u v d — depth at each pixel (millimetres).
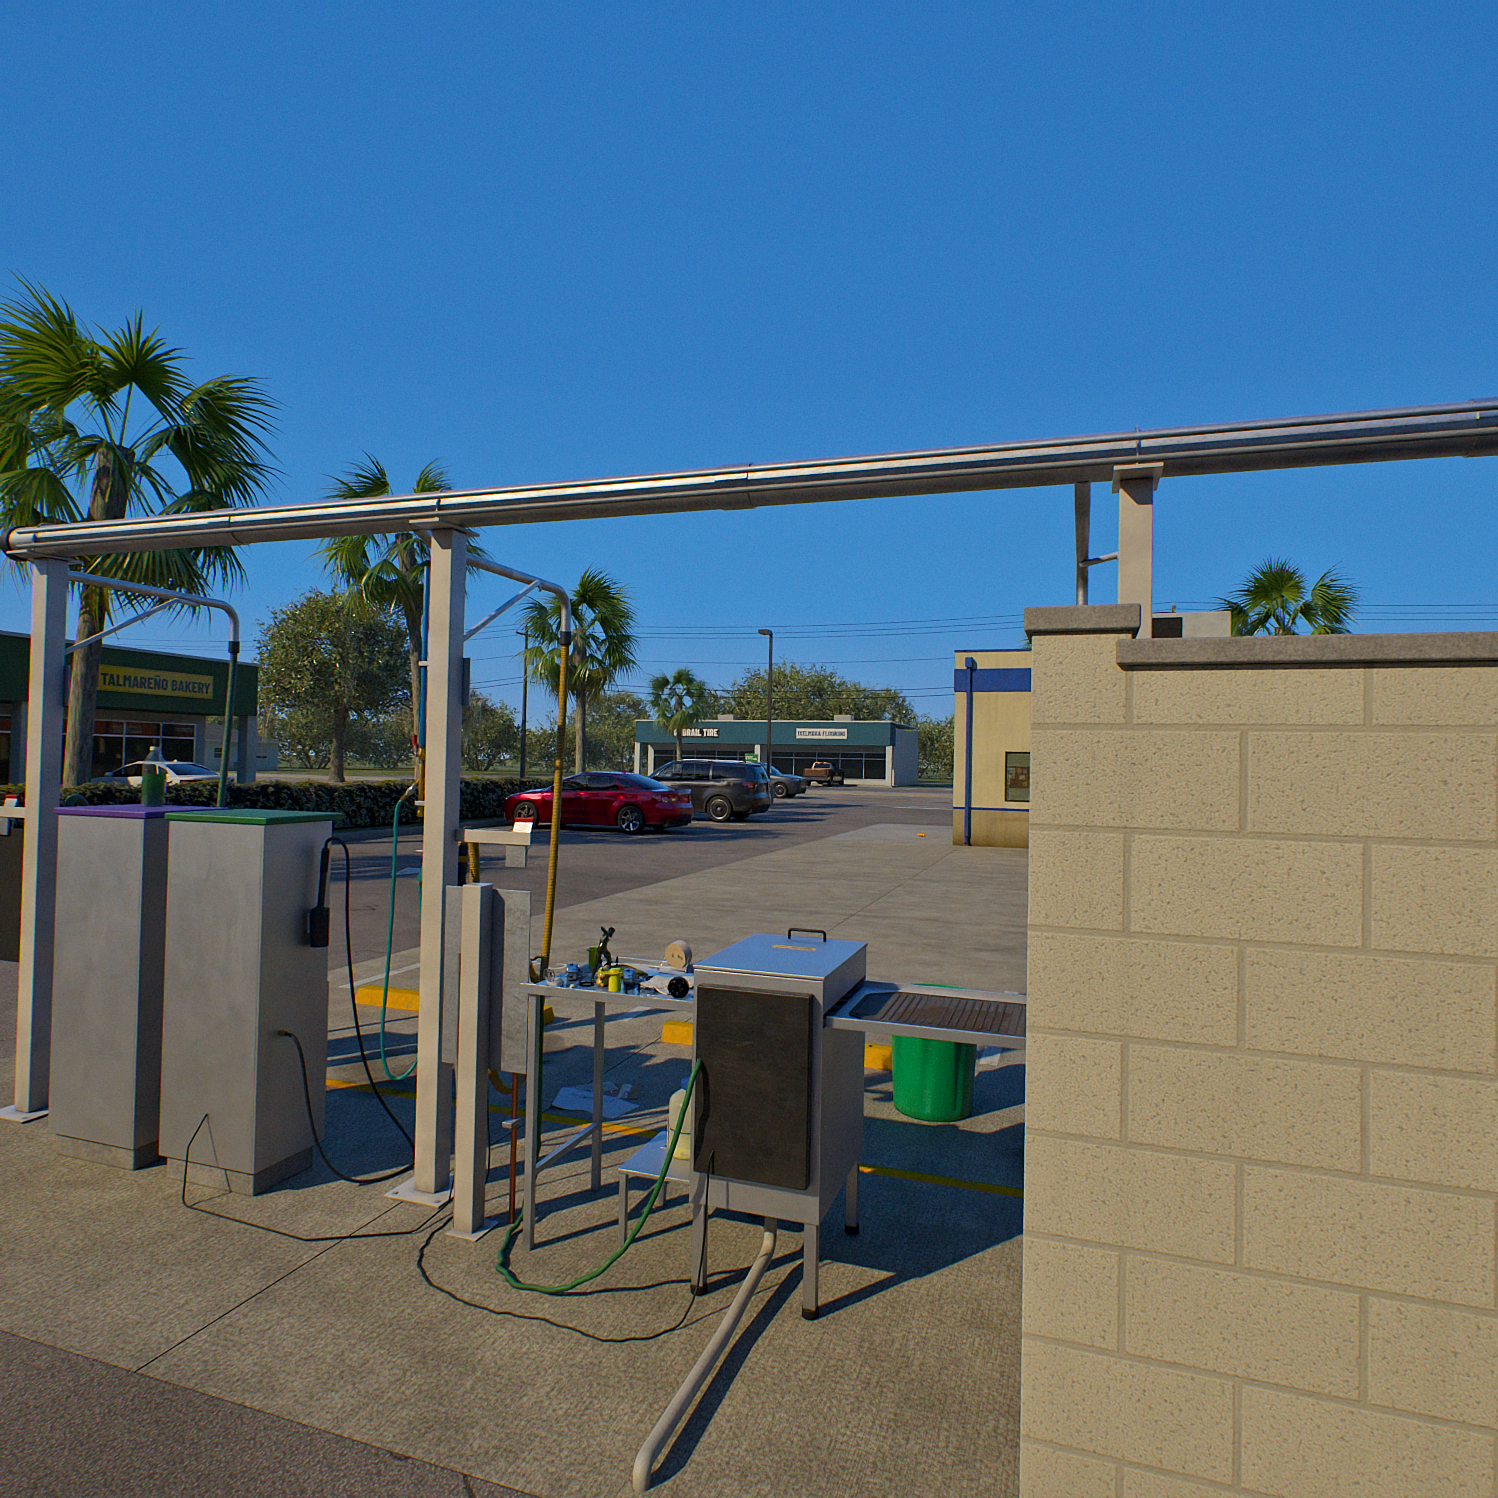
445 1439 2447
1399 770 1729
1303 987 1770
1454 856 1699
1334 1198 1745
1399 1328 1708
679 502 3521
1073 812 1909
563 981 3491
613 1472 2345
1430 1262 1695
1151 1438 1834
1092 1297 1875
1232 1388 1791
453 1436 2458
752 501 3446
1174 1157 1834
